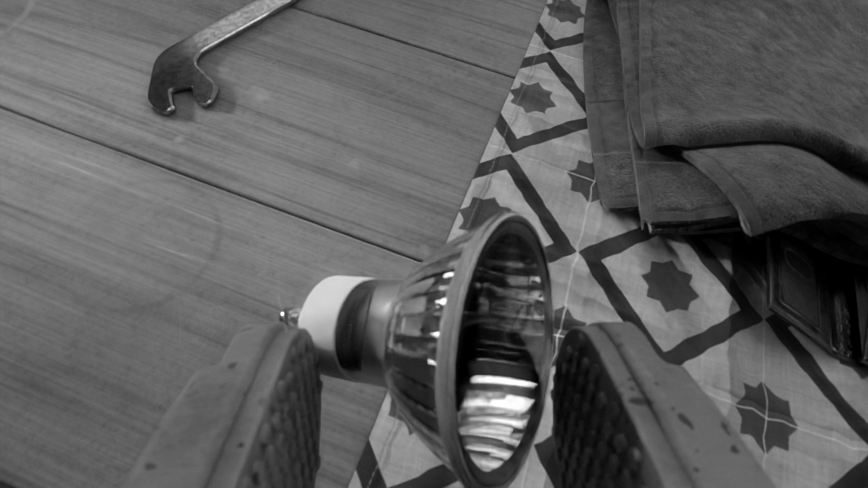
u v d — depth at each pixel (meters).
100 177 0.251
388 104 0.297
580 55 0.337
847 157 0.255
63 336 0.209
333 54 0.315
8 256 0.225
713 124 0.257
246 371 0.071
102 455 0.188
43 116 0.267
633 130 0.281
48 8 0.312
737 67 0.296
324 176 0.265
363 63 0.313
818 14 0.329
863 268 0.261
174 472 0.055
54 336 0.209
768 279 0.232
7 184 0.244
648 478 0.060
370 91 0.301
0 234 0.230
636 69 0.299
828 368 0.236
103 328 0.212
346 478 0.193
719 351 0.234
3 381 0.197
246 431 0.062
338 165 0.270
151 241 0.236
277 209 0.254
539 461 0.201
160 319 0.217
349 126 0.285
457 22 0.344
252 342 0.077
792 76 0.298
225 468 0.057
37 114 0.268
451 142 0.287
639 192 0.260
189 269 0.231
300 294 0.230
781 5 0.330
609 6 0.338
